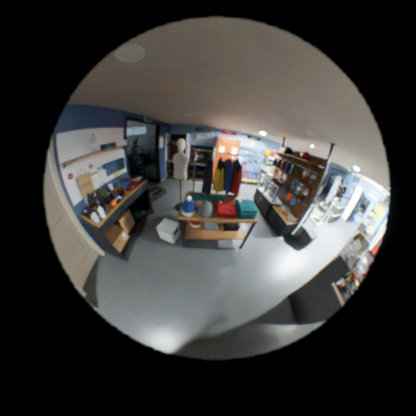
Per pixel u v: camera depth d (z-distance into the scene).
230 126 3.034
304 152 1.505
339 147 0.862
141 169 3.505
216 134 3.853
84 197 0.574
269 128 2.029
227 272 1.214
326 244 1.489
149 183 3.410
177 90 0.773
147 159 3.818
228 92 0.806
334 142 0.850
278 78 0.359
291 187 1.944
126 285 0.598
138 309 0.376
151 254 1.230
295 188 1.883
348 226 1.953
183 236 1.362
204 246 1.625
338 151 1.043
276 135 2.560
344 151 0.832
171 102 1.142
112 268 0.690
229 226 1.610
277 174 2.737
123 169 1.489
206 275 1.137
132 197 1.300
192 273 1.131
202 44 0.163
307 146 2.219
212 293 0.885
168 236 1.448
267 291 0.873
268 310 0.579
